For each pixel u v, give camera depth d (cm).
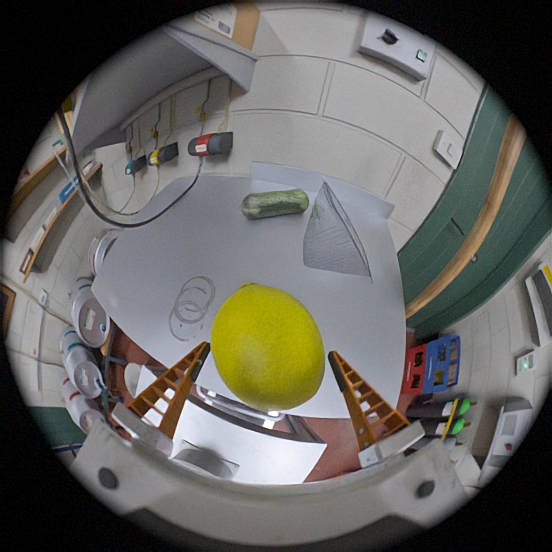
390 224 41.4
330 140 26.3
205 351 8.5
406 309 24.9
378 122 16.6
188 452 11.8
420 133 12.0
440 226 30.3
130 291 20.1
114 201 50.7
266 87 13.8
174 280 22.7
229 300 9.6
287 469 14.7
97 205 39.9
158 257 24.3
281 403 7.1
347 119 19.4
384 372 19.3
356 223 35.2
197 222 29.5
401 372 19.2
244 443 17.9
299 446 18.6
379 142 21.7
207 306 21.5
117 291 19.4
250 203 27.2
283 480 12.3
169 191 36.1
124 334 83.9
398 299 26.1
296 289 24.6
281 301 9.2
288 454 17.3
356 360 20.2
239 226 29.7
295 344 7.9
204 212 31.2
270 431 22.3
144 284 21.4
